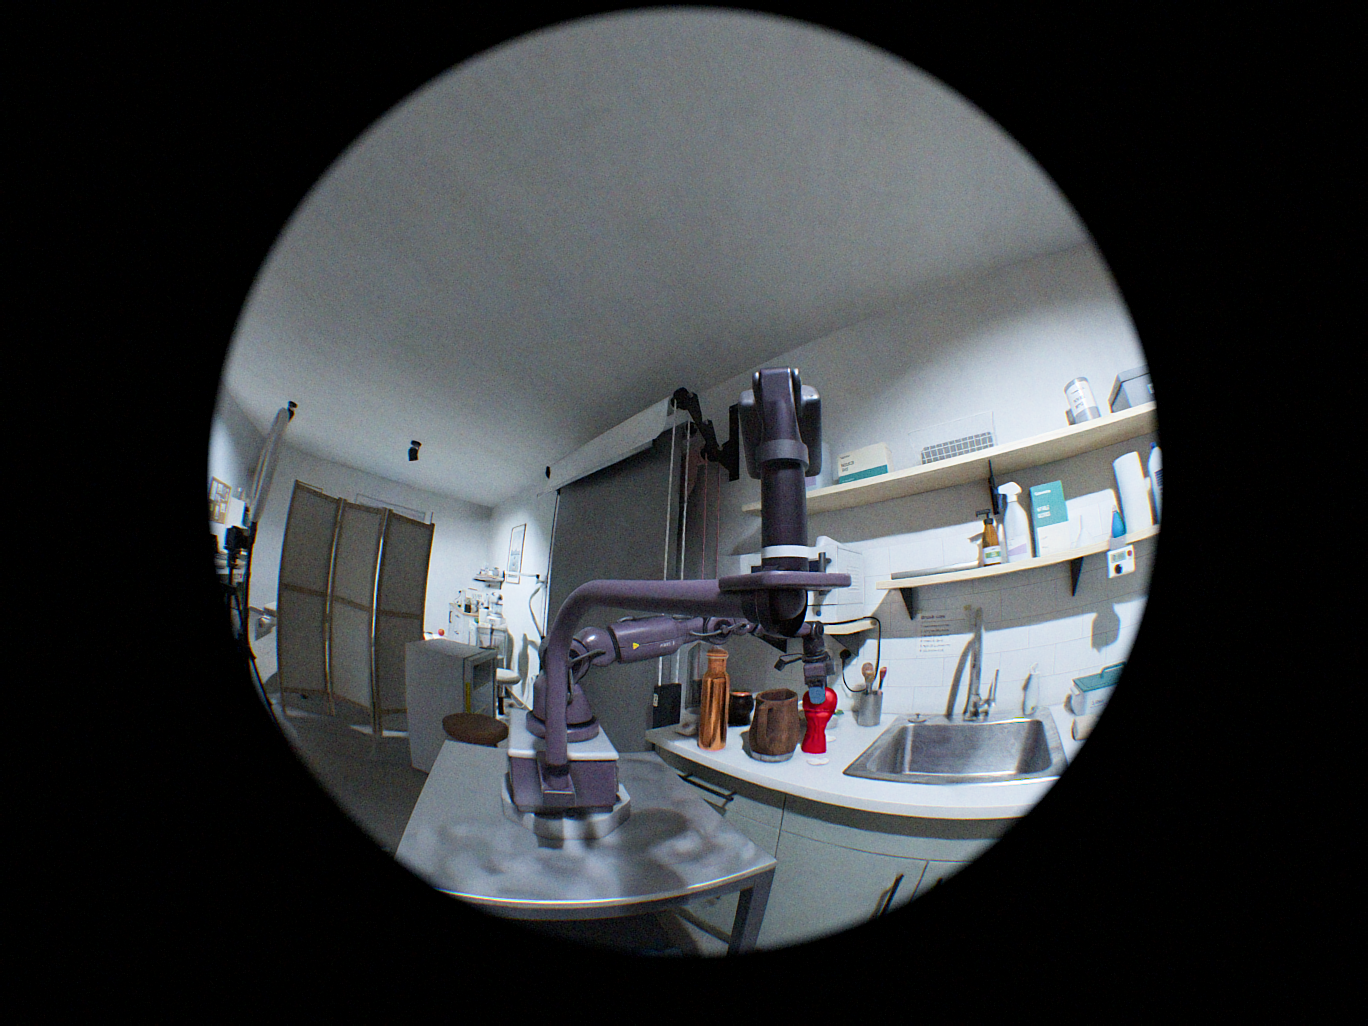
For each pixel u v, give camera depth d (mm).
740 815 657
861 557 1169
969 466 850
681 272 1290
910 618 1003
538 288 1349
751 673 1418
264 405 1926
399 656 1866
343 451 3207
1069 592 612
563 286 1350
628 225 1071
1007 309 905
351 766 947
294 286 905
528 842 322
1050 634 625
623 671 1636
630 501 1941
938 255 985
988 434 839
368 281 1090
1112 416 464
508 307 1443
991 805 273
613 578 1884
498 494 4611
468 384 2053
